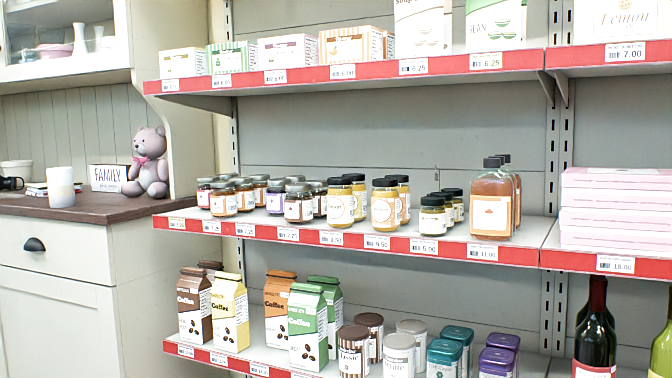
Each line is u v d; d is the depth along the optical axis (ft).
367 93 4.734
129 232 4.833
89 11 5.848
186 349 4.626
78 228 4.795
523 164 4.178
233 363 4.382
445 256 3.374
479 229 3.313
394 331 4.853
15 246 5.341
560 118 3.974
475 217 3.321
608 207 2.940
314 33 4.906
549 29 3.923
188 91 4.206
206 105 5.094
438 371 3.580
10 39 7.336
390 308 4.917
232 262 5.989
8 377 5.823
